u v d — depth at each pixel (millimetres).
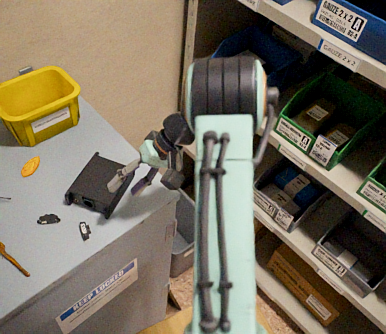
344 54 866
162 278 1139
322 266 1332
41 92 919
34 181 827
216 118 312
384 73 826
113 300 978
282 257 1611
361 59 845
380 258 1364
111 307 1000
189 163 1921
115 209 799
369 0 984
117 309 1041
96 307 928
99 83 1169
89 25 1020
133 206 807
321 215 1457
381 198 1013
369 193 1032
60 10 941
